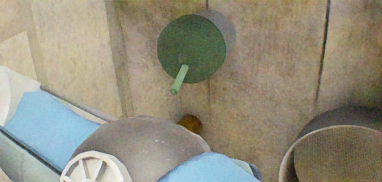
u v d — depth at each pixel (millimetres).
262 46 457
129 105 664
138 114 652
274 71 465
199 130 573
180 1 491
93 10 522
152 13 527
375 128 374
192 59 404
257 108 507
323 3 387
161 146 71
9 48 412
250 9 441
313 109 461
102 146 71
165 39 421
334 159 471
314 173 500
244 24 456
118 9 574
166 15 515
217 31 425
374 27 366
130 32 569
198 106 564
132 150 69
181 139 75
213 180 65
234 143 561
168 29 419
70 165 68
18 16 411
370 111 403
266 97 491
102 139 73
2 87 93
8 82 93
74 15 493
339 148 459
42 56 465
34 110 92
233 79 506
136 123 77
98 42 550
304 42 423
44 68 474
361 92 411
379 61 380
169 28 419
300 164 506
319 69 431
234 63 493
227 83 515
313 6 396
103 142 72
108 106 610
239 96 513
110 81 598
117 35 591
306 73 441
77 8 494
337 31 393
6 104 90
